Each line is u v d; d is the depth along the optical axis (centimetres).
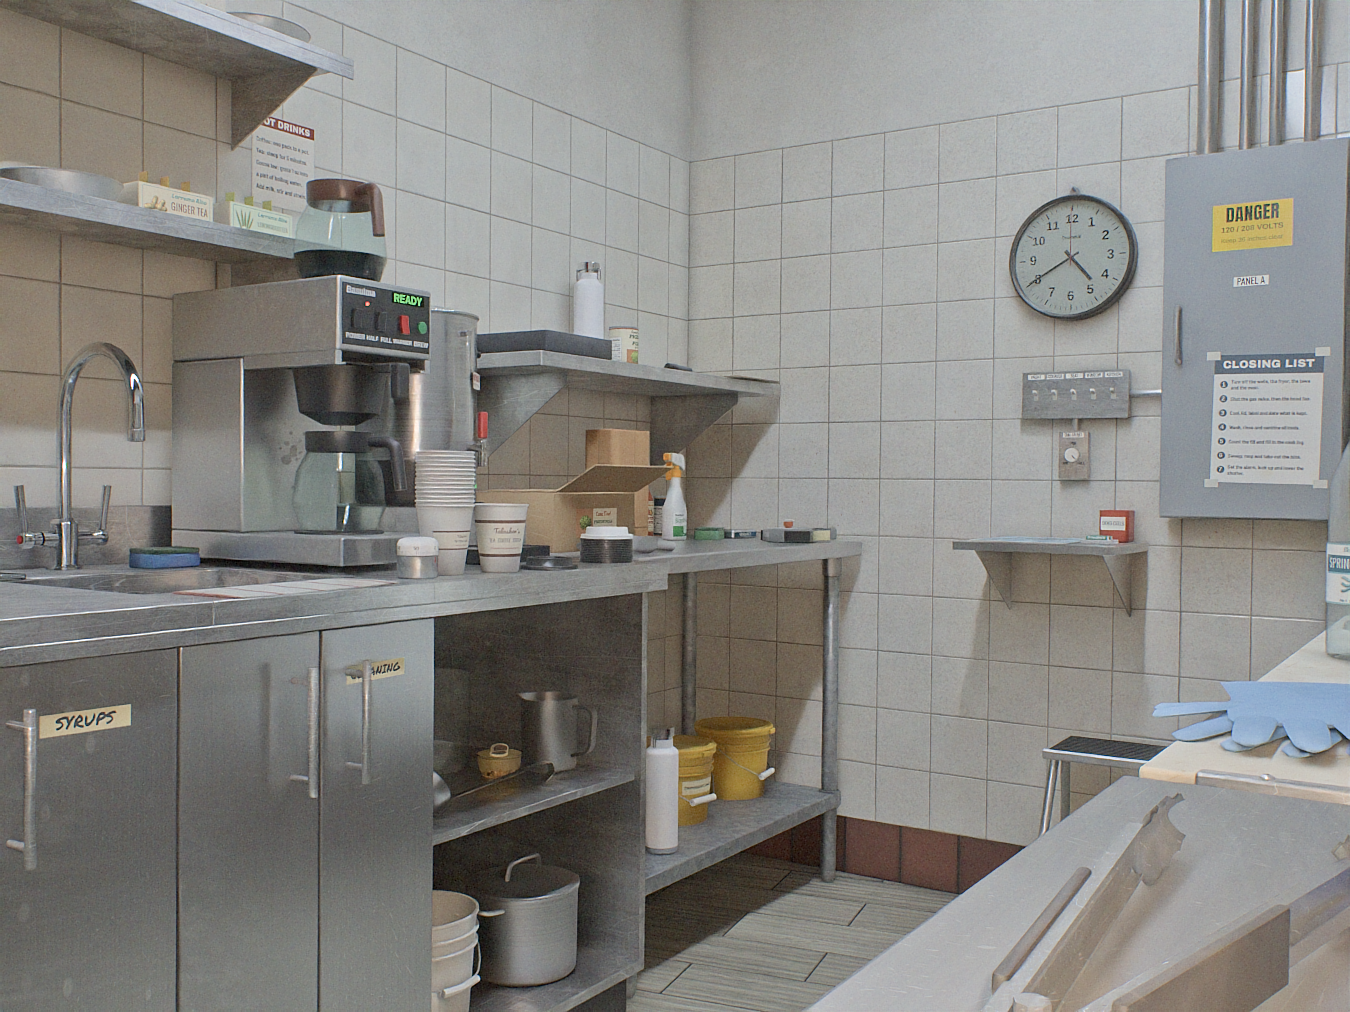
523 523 210.2
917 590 334.8
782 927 303.7
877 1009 32.8
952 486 329.2
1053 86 313.8
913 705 335.8
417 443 236.4
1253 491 279.4
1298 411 274.3
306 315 204.9
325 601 169.8
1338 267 269.8
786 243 354.8
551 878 234.6
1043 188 315.5
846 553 330.7
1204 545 296.0
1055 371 314.4
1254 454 279.1
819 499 350.1
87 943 145.0
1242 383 280.3
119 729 147.8
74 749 143.2
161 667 152.2
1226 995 31.1
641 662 240.1
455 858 266.5
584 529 275.3
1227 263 281.7
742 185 362.3
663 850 278.9
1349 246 272.2
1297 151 273.8
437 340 237.2
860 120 342.1
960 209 327.2
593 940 247.0
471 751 257.9
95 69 216.6
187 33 213.7
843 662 346.7
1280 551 287.2
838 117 345.7
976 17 324.3
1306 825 51.2
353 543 203.2
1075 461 308.4
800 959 283.3
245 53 223.4
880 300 339.6
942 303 330.1
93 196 194.4
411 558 192.4
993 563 309.7
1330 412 271.0
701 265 370.0
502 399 290.2
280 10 248.6
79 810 143.8
